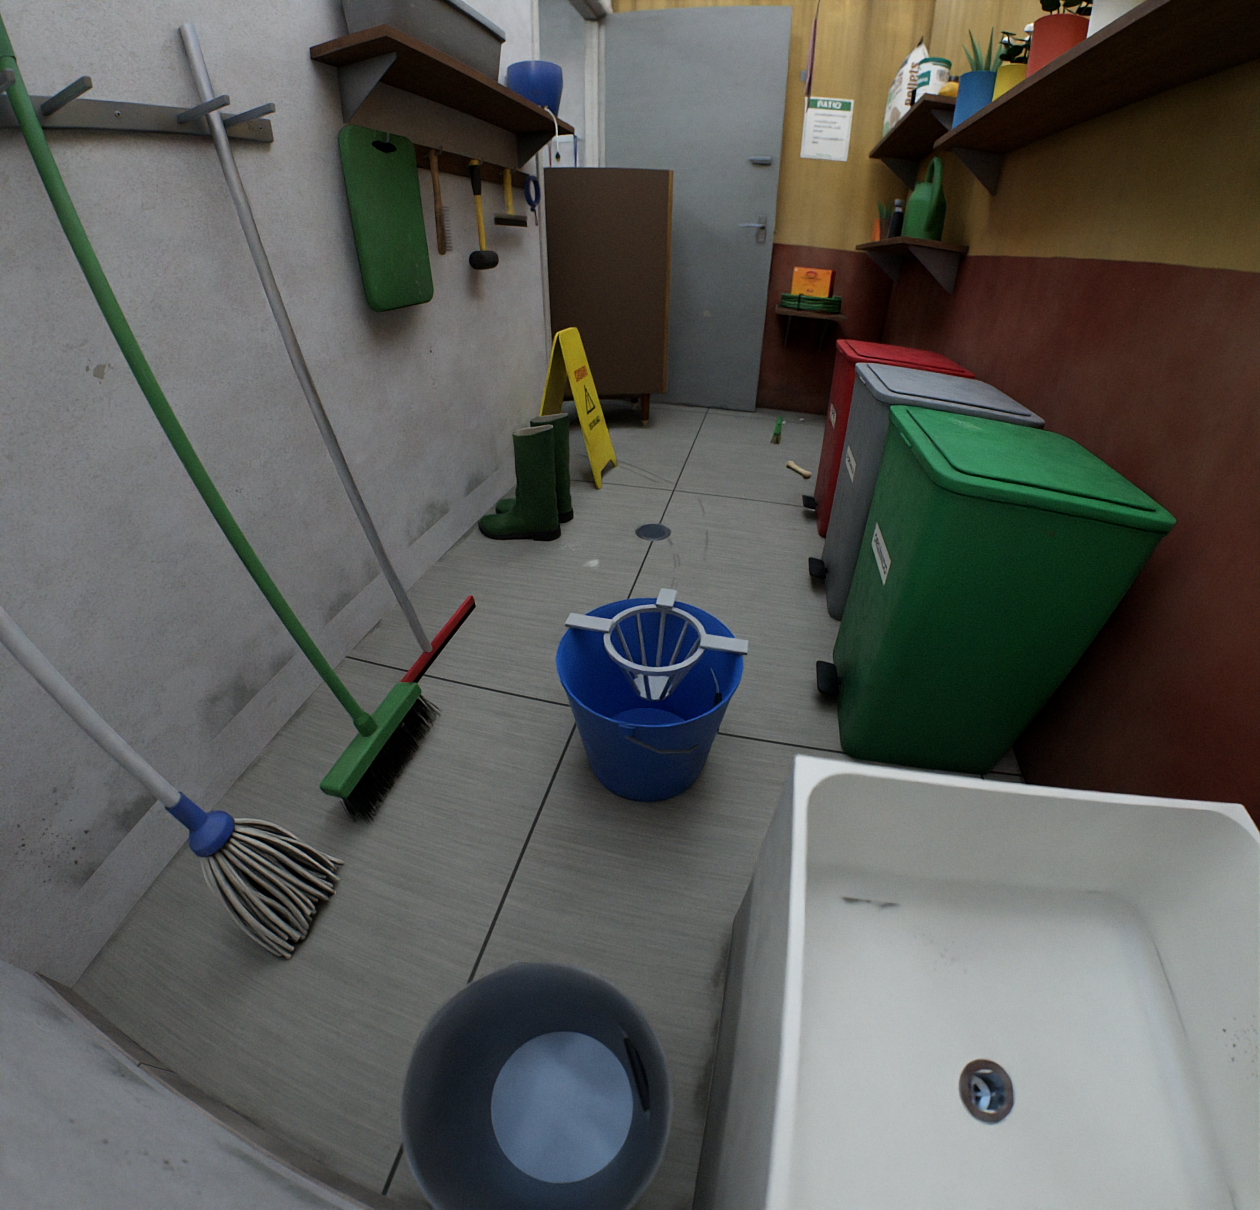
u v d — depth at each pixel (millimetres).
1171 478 610
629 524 1744
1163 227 588
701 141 2111
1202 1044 340
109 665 616
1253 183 407
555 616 1332
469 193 1297
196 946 619
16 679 480
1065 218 869
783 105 1930
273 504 907
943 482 613
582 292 2119
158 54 447
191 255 618
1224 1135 272
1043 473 624
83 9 334
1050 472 630
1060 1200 289
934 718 857
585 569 1514
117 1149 229
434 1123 384
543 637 1264
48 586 516
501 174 1394
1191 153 500
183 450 562
